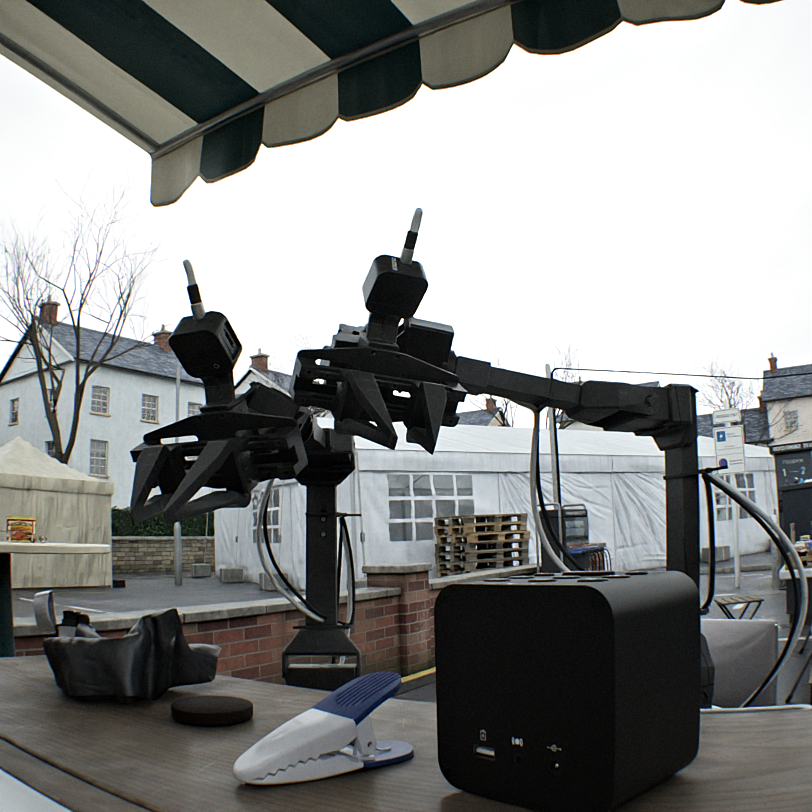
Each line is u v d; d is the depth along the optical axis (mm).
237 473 551
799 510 5881
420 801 306
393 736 426
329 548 985
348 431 582
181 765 355
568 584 291
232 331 593
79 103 1569
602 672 270
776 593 8317
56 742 373
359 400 572
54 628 608
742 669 1909
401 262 626
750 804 248
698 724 307
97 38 1354
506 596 311
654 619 289
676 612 302
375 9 1294
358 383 576
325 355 622
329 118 1455
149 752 375
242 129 1584
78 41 1359
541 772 284
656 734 281
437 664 338
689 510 731
